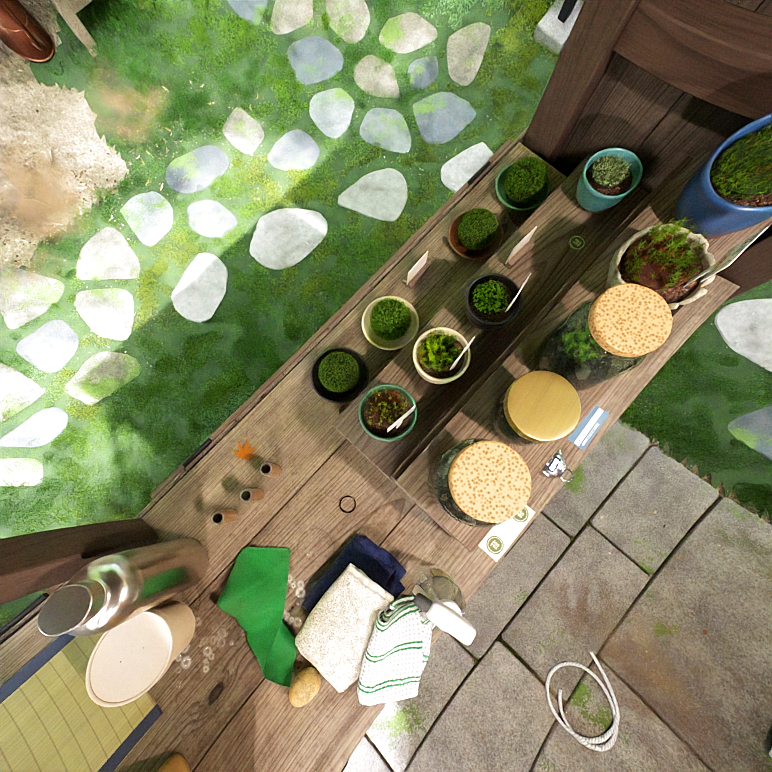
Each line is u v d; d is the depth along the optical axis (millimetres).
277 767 681
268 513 758
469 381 718
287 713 693
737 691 1459
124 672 619
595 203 742
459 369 669
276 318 1736
